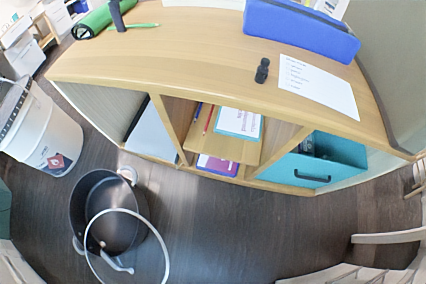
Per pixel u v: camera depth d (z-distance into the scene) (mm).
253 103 151
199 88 158
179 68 174
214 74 169
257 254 417
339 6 1065
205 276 382
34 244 314
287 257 401
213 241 445
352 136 141
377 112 151
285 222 467
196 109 396
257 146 348
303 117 145
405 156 120
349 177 299
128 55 194
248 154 339
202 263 406
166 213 490
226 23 238
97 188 512
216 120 366
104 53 204
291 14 165
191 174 559
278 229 457
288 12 164
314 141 544
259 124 361
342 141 368
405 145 99
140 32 230
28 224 359
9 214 325
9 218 313
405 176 473
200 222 477
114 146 607
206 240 447
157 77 167
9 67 586
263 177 454
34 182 485
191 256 418
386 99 133
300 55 197
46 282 214
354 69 198
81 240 338
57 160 457
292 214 479
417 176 412
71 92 282
